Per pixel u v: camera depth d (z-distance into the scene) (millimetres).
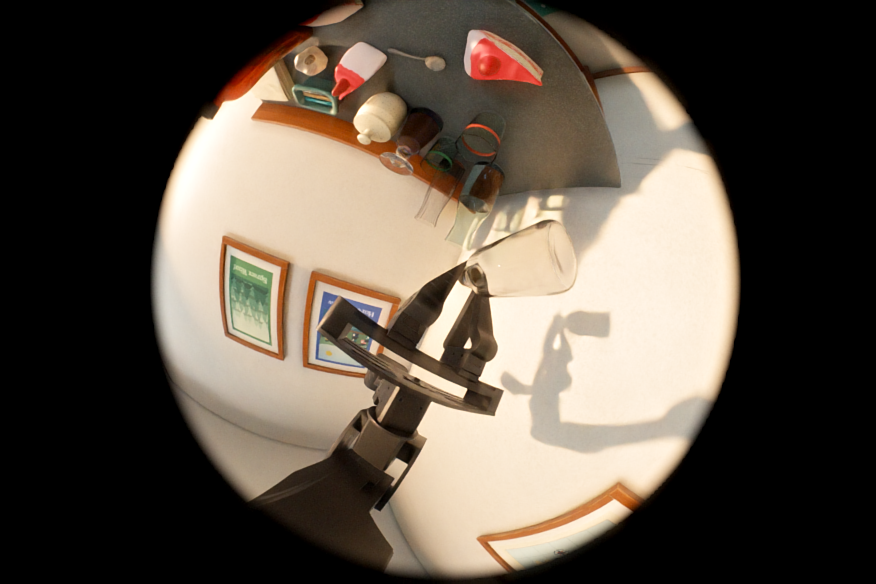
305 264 365
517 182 348
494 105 154
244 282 248
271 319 326
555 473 109
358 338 500
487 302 133
